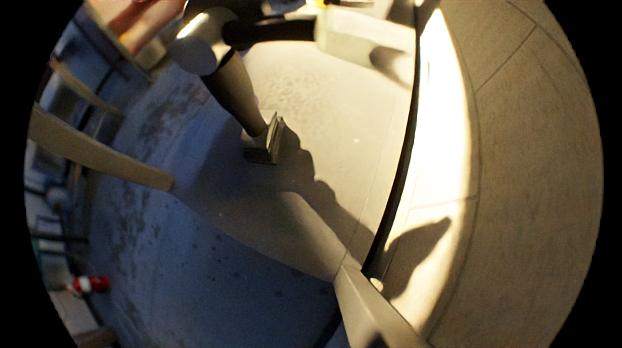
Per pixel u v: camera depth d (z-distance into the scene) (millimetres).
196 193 388
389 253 348
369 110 440
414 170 396
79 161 100
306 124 429
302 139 419
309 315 465
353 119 432
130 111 713
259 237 363
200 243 524
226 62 151
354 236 362
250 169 402
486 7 95
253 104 248
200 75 150
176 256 506
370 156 407
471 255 131
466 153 205
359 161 404
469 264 128
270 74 478
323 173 398
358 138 419
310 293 487
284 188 390
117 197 562
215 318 448
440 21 358
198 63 128
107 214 533
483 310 74
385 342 87
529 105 74
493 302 68
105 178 592
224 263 509
